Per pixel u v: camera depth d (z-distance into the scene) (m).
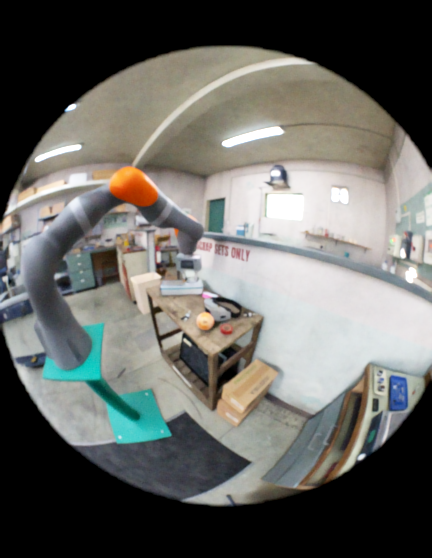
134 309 1.902
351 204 1.691
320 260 0.516
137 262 1.911
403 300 0.247
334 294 0.492
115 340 1.242
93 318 1.458
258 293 0.769
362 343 0.398
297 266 0.594
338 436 0.157
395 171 0.482
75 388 0.457
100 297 2.016
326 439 0.173
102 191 0.320
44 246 0.157
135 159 2.108
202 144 1.986
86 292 2.060
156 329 1.095
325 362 0.537
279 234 2.872
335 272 0.478
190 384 0.855
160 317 1.831
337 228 2.014
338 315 0.486
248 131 1.492
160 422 0.567
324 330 0.538
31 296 0.112
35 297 0.126
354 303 0.430
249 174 2.955
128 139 1.293
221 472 0.236
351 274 0.429
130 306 1.956
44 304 0.160
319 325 0.555
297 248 0.560
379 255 1.506
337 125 0.667
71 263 1.707
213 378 0.572
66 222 0.214
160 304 0.796
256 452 0.400
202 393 0.790
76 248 1.866
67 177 1.166
